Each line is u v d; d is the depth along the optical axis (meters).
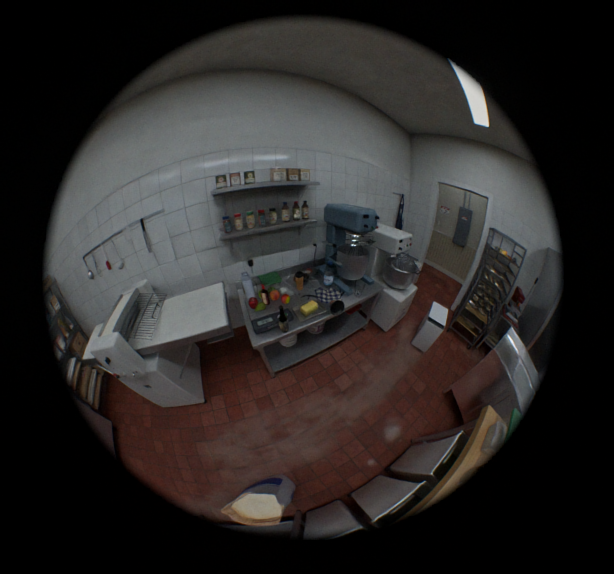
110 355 0.260
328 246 1.523
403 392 1.009
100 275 0.500
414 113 0.783
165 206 0.770
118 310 0.507
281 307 0.889
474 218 1.733
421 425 0.630
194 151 0.680
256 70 0.378
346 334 1.579
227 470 0.390
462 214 1.958
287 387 1.220
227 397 1.059
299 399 1.111
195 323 0.750
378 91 0.627
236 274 1.380
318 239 1.653
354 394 1.111
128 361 0.358
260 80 0.483
